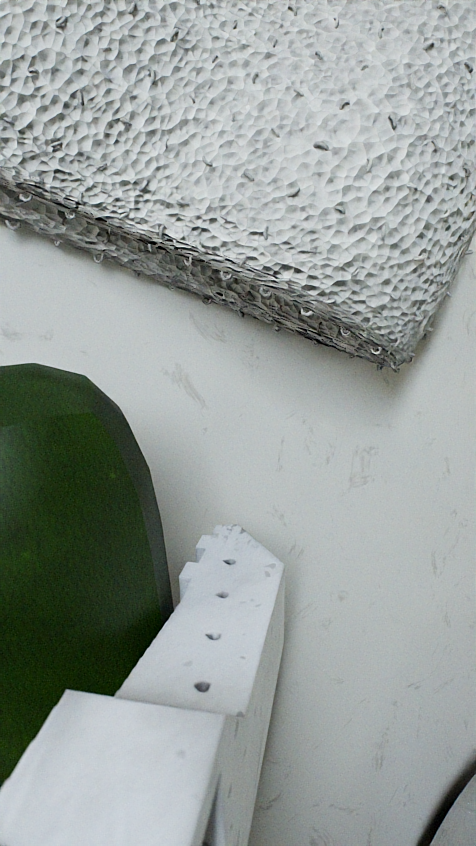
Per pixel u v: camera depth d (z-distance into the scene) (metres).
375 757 0.164
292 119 0.108
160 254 0.123
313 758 0.156
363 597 0.159
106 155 0.107
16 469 0.069
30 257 0.119
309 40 0.110
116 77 0.105
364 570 0.158
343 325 0.120
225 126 0.110
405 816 0.171
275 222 0.109
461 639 0.175
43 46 0.099
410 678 0.167
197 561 0.108
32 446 0.070
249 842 0.149
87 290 0.124
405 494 0.162
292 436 0.146
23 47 0.098
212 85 0.109
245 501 0.142
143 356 0.130
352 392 0.153
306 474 0.149
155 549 0.087
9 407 0.072
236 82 0.109
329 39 0.109
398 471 0.160
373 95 0.107
